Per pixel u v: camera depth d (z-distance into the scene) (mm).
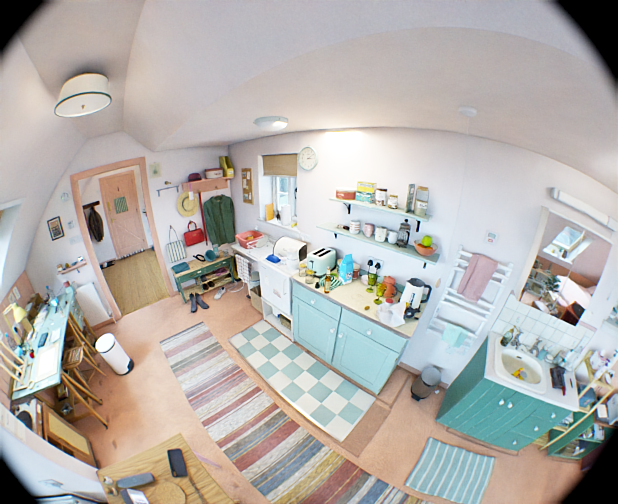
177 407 1347
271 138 2141
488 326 1115
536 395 481
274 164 2336
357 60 389
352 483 833
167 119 1040
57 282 1424
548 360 616
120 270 3529
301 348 2152
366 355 1503
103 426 862
